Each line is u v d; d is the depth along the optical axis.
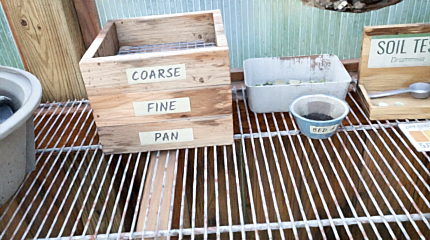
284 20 0.682
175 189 0.467
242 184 0.903
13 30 0.668
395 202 0.936
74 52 0.638
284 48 0.709
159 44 0.606
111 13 0.673
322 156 0.863
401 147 0.852
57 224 0.963
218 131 0.497
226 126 0.493
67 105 0.667
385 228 0.981
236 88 0.694
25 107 0.391
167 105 0.475
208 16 0.585
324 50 0.712
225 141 0.505
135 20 0.585
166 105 0.475
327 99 0.526
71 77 0.660
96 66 0.446
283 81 0.628
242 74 0.715
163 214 0.422
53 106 0.667
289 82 0.615
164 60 0.445
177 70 0.451
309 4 0.546
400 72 0.567
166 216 0.419
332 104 0.522
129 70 0.449
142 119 0.484
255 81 0.644
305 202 0.933
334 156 0.863
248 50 0.710
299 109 0.526
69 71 0.654
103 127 0.489
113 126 0.489
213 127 0.493
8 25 0.683
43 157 0.857
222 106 0.478
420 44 0.543
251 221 0.965
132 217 0.925
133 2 0.664
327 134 0.494
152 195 0.451
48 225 0.965
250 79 0.642
